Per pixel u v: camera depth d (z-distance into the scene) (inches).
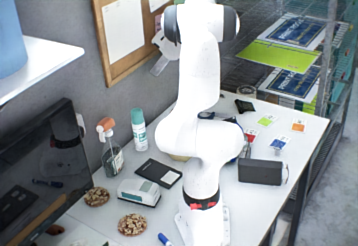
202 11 42.58
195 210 49.39
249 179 57.50
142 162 63.62
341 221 94.51
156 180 59.52
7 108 45.66
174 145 44.69
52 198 45.82
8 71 33.76
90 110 58.30
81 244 45.95
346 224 93.59
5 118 45.81
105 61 56.89
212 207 49.30
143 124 63.33
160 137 45.10
